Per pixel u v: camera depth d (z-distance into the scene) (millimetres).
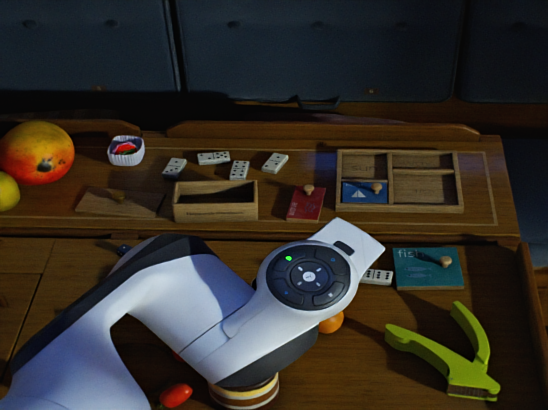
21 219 1538
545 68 2037
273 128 1684
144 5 1964
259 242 1482
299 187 1573
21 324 1355
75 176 1626
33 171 1547
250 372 839
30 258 1464
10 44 2057
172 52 2057
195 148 1684
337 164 1614
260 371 842
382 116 2251
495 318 1345
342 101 2141
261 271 825
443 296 1381
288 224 1515
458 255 1450
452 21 1961
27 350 705
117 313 773
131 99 2166
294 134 1693
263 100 2150
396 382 1258
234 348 832
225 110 2260
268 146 1684
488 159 1641
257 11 1962
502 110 2219
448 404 1228
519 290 1388
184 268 848
